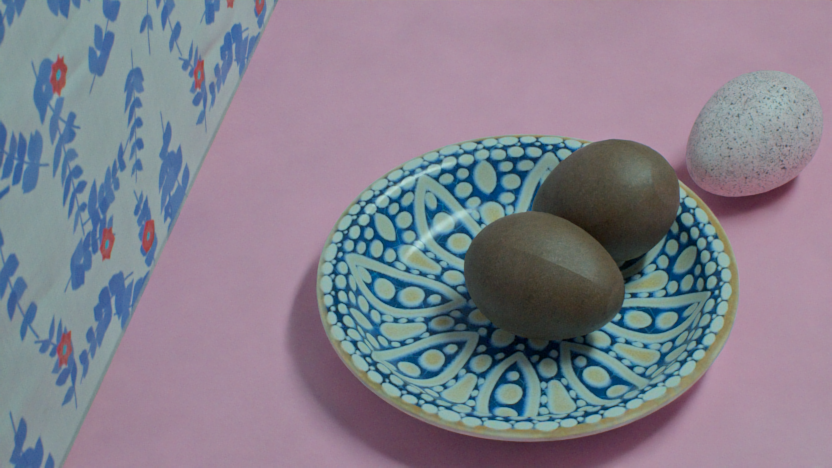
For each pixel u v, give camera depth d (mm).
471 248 842
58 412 803
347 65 1016
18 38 710
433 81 1003
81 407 831
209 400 843
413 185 904
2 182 713
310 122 982
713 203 925
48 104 748
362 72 1011
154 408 840
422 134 972
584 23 1036
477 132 971
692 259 868
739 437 816
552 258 816
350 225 880
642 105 982
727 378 841
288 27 1043
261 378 851
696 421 823
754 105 892
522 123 975
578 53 1016
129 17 826
